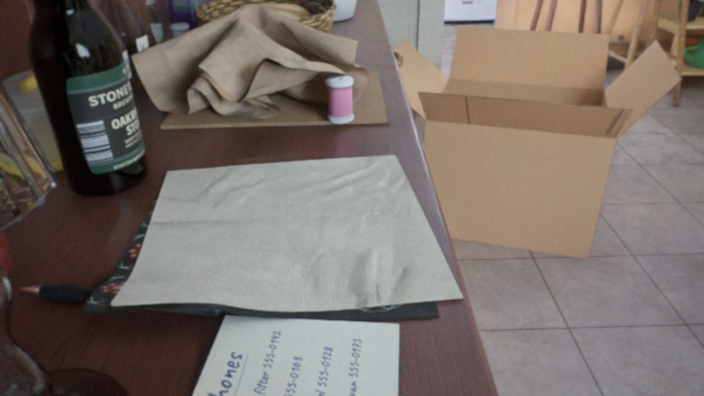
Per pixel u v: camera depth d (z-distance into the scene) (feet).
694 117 9.303
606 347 4.793
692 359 4.645
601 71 6.485
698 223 6.463
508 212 5.932
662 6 11.073
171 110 2.013
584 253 5.888
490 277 5.680
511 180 5.744
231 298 1.068
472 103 5.029
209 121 1.919
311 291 1.118
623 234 6.303
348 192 1.472
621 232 6.339
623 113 4.616
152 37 2.671
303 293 1.112
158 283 1.119
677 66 9.473
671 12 11.133
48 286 1.114
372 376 0.914
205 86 1.840
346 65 2.012
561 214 5.754
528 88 6.674
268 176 1.560
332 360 0.946
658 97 4.983
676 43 9.941
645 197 7.017
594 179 5.466
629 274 5.666
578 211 5.680
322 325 1.023
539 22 11.214
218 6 2.909
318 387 0.897
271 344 0.983
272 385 0.902
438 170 5.948
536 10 9.879
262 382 0.908
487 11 15.367
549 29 9.237
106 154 1.429
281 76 1.844
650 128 8.935
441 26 7.126
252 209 1.407
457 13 15.379
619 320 5.081
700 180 7.374
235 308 1.042
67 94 1.332
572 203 5.659
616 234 6.306
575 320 5.097
